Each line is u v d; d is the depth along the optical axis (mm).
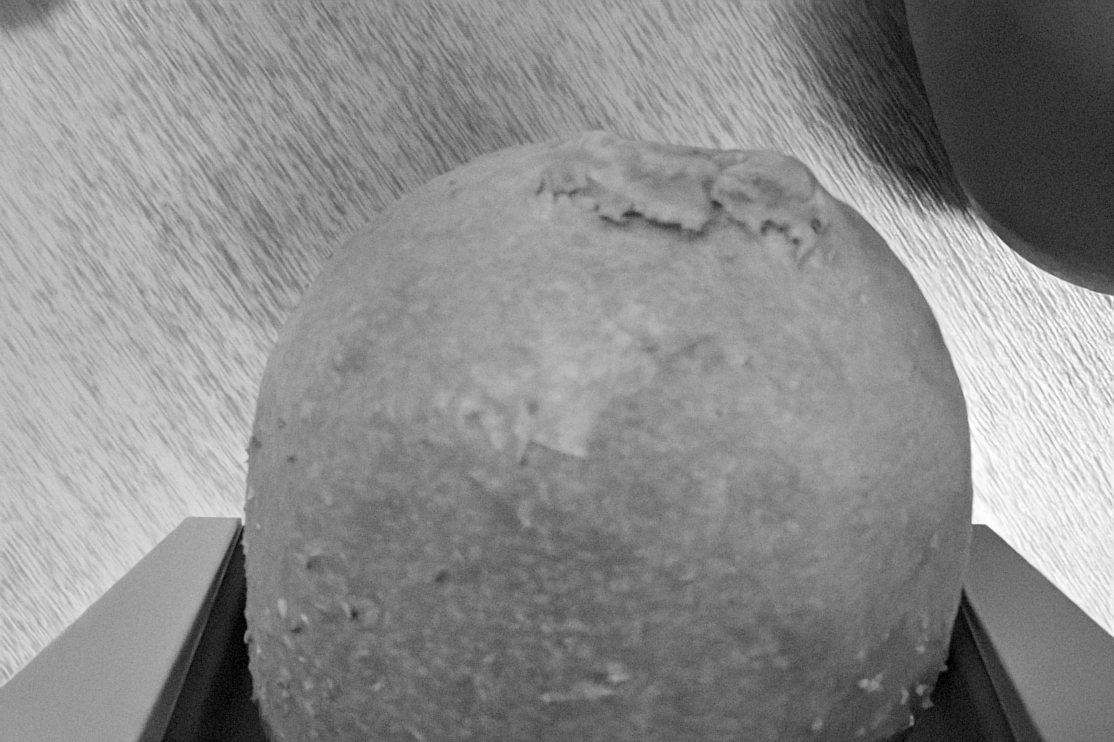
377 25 180
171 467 187
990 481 191
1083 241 143
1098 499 191
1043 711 88
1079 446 190
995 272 187
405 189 183
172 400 185
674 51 182
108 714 87
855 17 182
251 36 180
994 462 190
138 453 186
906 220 186
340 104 181
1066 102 134
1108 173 135
